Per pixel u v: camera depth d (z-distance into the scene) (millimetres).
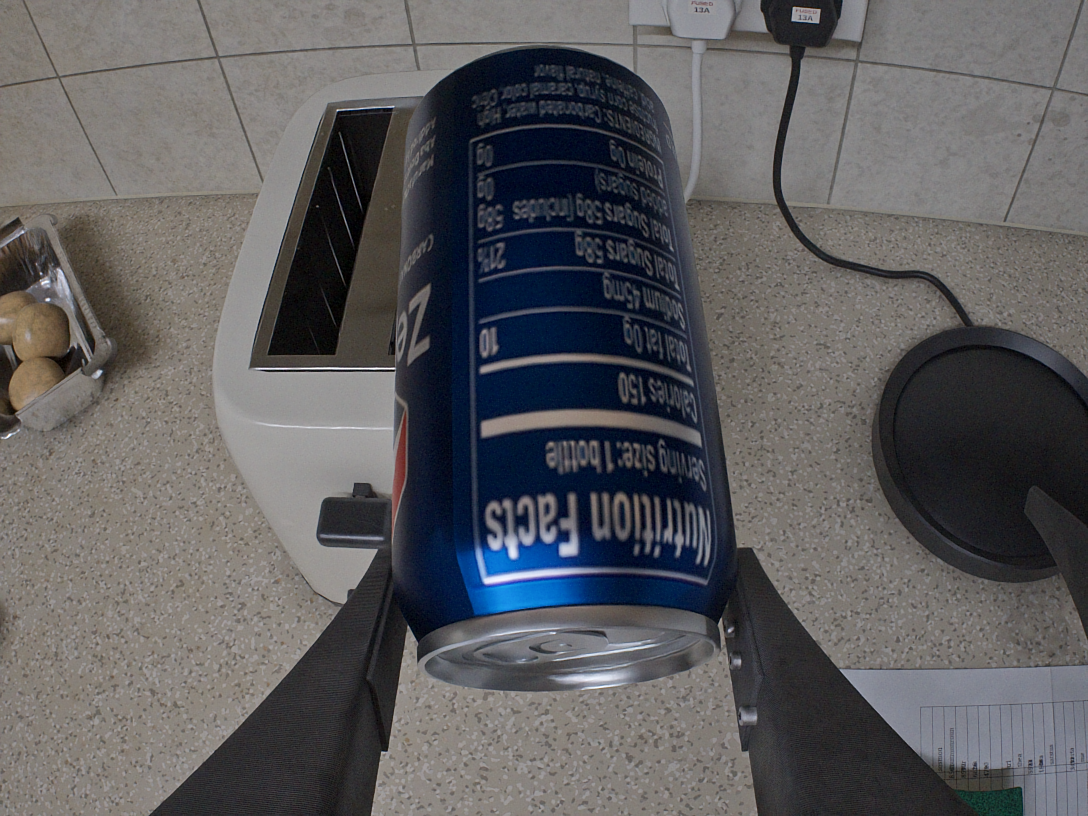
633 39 590
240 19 597
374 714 147
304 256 456
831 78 594
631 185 170
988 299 638
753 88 612
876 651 508
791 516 559
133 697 518
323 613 544
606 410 145
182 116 679
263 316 421
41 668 529
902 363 586
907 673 497
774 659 144
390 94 504
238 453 409
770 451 584
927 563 534
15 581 564
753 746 146
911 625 514
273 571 561
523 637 153
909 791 116
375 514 395
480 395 148
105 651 535
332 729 131
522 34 596
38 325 625
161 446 615
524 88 176
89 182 749
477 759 492
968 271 653
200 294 688
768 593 159
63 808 478
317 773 123
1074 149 602
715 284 659
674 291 165
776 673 141
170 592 556
